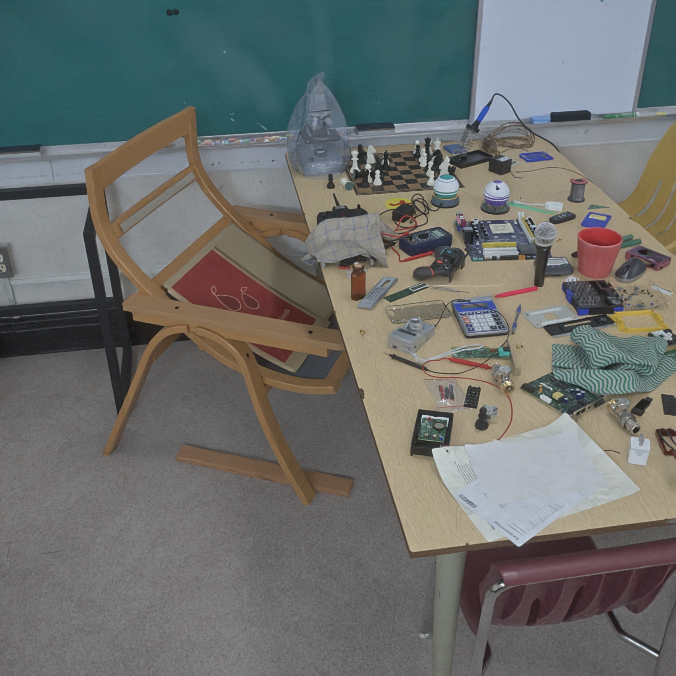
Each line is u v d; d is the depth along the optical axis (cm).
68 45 257.4
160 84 267.9
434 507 139.0
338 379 228.0
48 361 308.4
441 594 150.6
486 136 284.1
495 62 279.9
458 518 136.8
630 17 279.1
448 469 145.5
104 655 201.1
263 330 214.4
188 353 311.7
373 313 192.2
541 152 277.1
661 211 294.2
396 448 151.8
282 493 247.6
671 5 280.8
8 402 287.3
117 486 251.1
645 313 190.0
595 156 307.3
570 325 186.7
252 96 274.6
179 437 270.2
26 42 255.1
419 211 238.1
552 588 145.8
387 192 251.5
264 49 267.3
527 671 196.0
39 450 265.6
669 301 195.1
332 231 219.8
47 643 204.2
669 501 139.5
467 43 276.6
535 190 251.9
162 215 292.8
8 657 201.0
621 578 146.0
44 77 261.3
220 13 259.5
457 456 147.8
